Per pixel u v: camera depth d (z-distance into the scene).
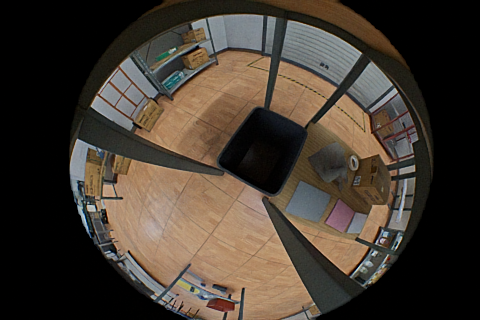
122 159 0.612
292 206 0.494
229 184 0.723
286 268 0.497
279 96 0.931
